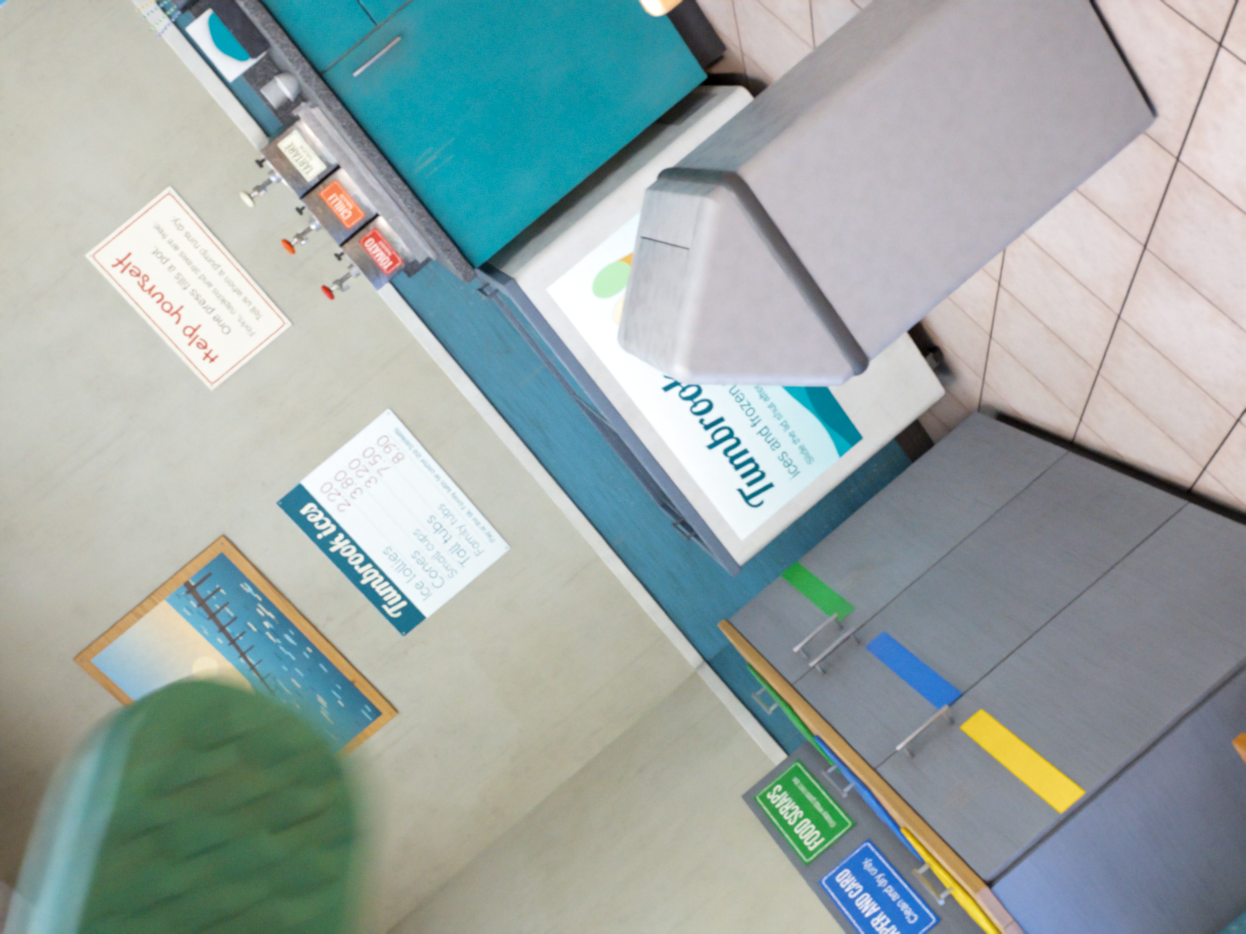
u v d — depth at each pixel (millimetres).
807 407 3635
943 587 3217
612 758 4450
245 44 3214
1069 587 2946
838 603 3429
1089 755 2559
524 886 4218
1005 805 2594
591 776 4446
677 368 2007
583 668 4421
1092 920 2579
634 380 3482
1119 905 2587
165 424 3848
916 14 2005
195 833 89
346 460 4010
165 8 3550
